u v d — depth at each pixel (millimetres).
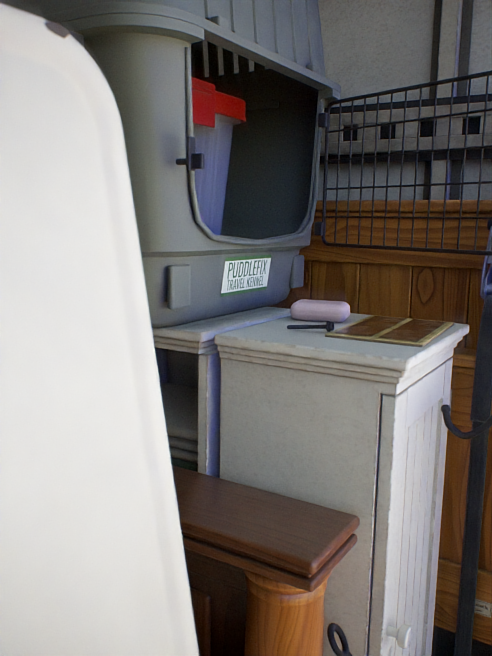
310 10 1024
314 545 660
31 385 310
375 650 766
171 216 778
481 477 951
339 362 730
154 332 863
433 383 848
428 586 952
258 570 663
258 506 748
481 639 998
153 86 731
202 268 863
